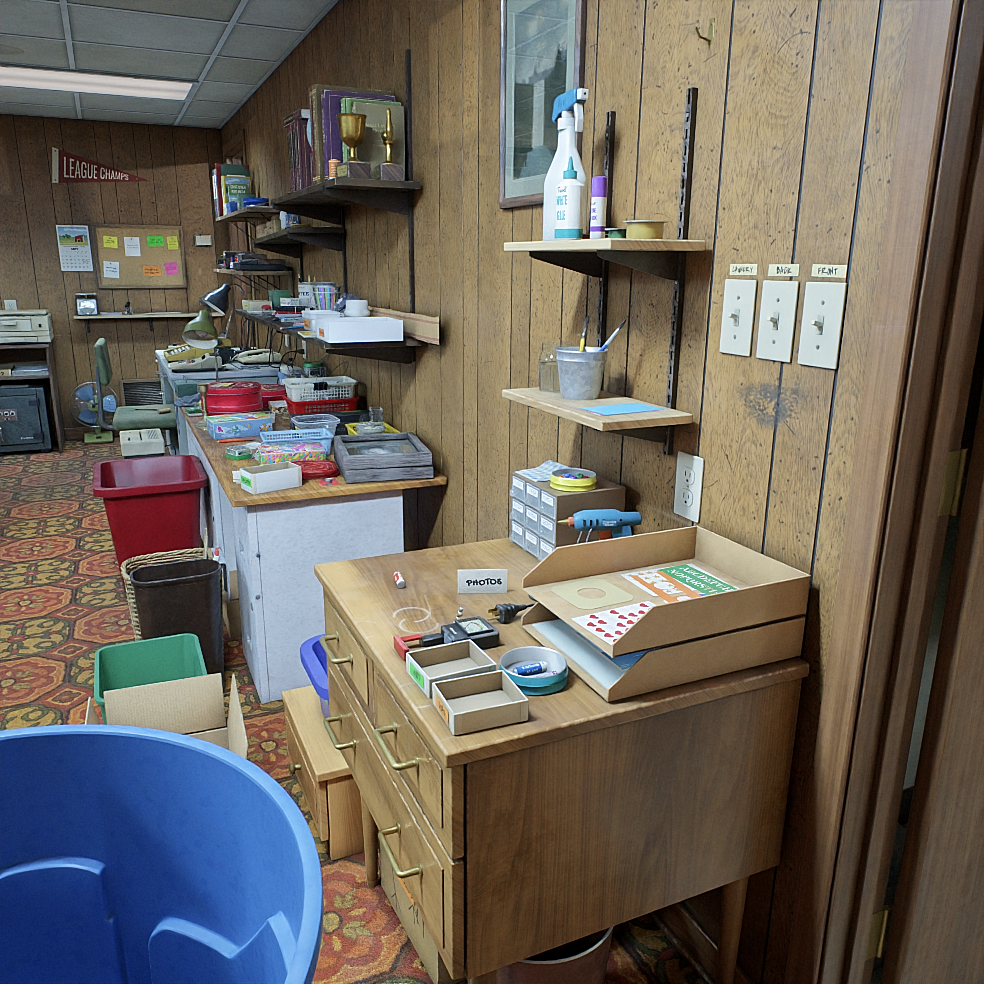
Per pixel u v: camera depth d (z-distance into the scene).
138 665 2.228
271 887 0.832
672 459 1.479
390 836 1.298
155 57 3.903
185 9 3.151
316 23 3.314
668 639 1.098
